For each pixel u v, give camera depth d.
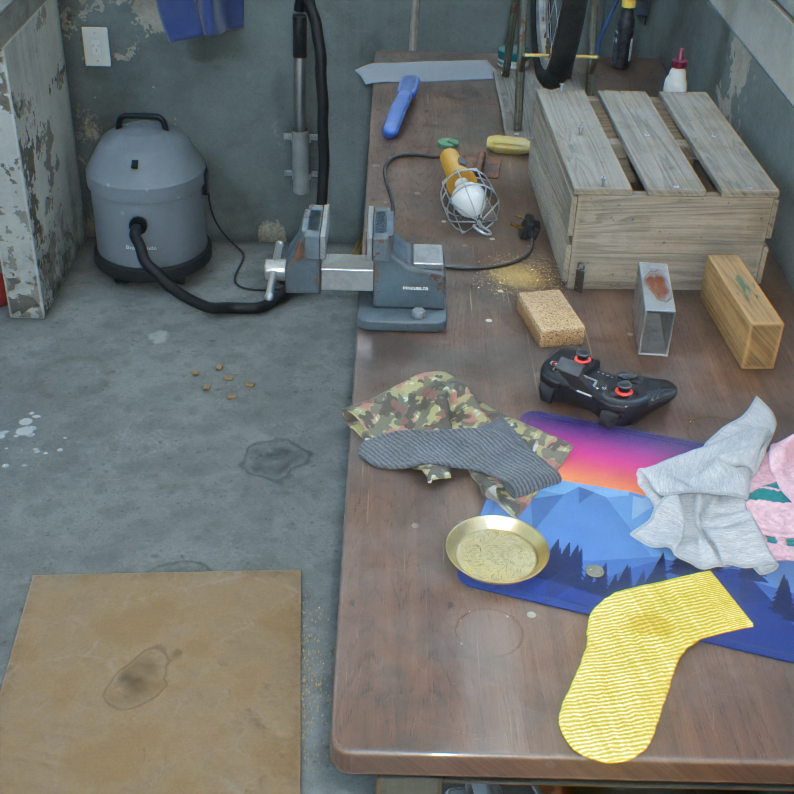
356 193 3.750
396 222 1.929
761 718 1.071
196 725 2.160
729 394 1.524
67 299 3.488
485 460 1.360
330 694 2.239
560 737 1.047
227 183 3.735
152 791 2.037
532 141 2.050
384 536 1.269
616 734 1.046
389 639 1.141
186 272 3.518
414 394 1.463
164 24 3.364
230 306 3.419
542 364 1.506
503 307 1.700
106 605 2.413
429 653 1.127
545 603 1.185
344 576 1.214
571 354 1.521
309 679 2.269
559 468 1.375
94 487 2.746
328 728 2.171
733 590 1.209
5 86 3.015
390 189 2.039
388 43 3.490
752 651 1.138
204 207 3.539
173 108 3.602
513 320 1.669
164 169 3.346
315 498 2.735
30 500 2.699
